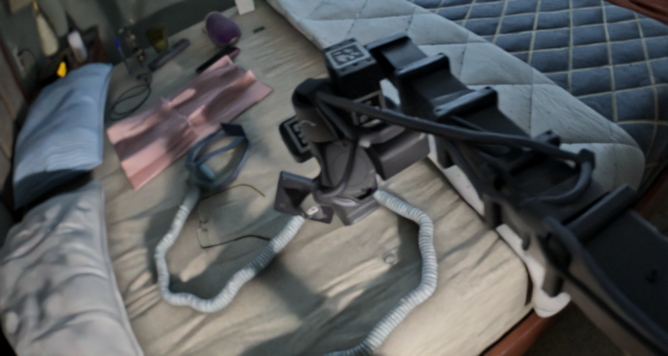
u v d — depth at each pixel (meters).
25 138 0.682
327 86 0.351
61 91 0.878
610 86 0.946
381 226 0.695
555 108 0.875
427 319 0.550
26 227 0.446
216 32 1.269
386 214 0.717
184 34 1.397
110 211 0.682
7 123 0.738
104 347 0.333
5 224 0.514
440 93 0.316
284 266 0.622
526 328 0.751
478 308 0.591
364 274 0.614
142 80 1.146
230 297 0.545
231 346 0.482
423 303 0.568
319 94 0.322
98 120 0.864
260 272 0.608
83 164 0.731
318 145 0.359
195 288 0.563
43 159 0.657
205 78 1.076
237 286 0.564
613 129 0.804
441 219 0.701
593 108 0.892
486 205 0.253
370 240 0.671
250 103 1.003
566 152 0.240
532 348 1.011
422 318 0.549
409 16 1.267
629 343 0.169
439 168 0.803
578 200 0.215
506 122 0.282
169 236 0.628
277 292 0.577
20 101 0.889
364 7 1.351
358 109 0.298
